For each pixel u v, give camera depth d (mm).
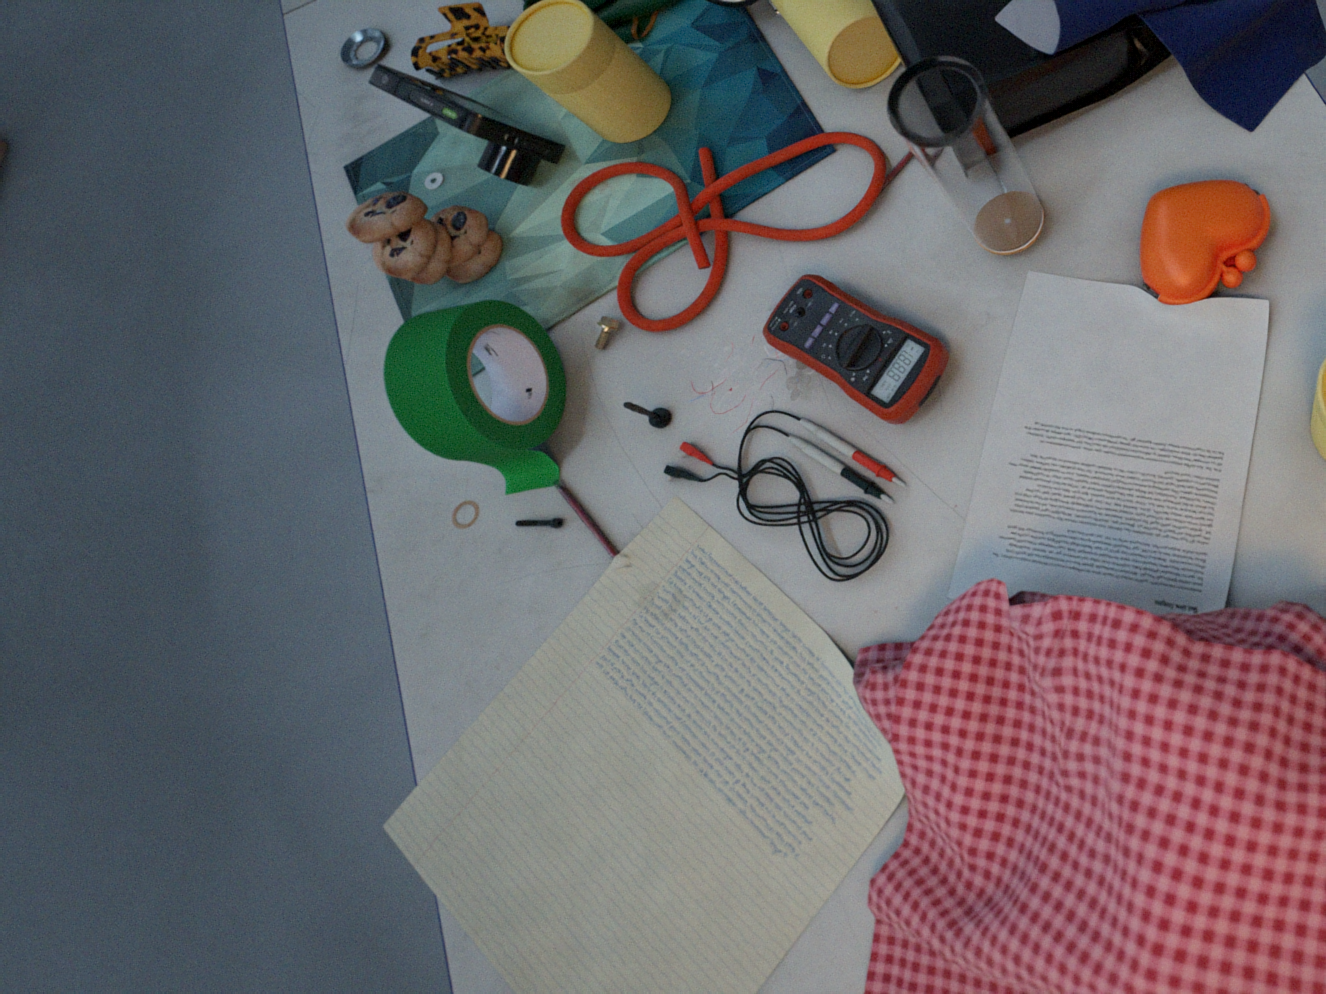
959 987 612
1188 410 738
